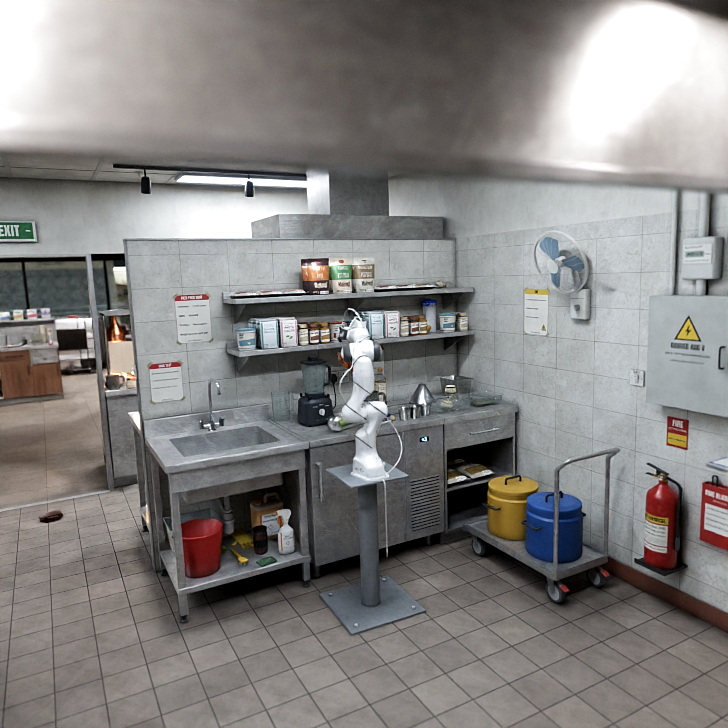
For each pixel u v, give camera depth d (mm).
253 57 878
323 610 3336
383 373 4474
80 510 4945
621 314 3385
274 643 3049
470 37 1051
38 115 760
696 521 3107
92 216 5082
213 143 828
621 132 1252
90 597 3561
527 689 2651
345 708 2573
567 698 2587
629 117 1258
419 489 3881
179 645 3060
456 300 4716
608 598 3357
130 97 807
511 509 3661
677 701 2546
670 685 2645
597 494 3664
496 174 1064
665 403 3068
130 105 809
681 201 3008
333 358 4268
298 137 924
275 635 3117
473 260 4485
